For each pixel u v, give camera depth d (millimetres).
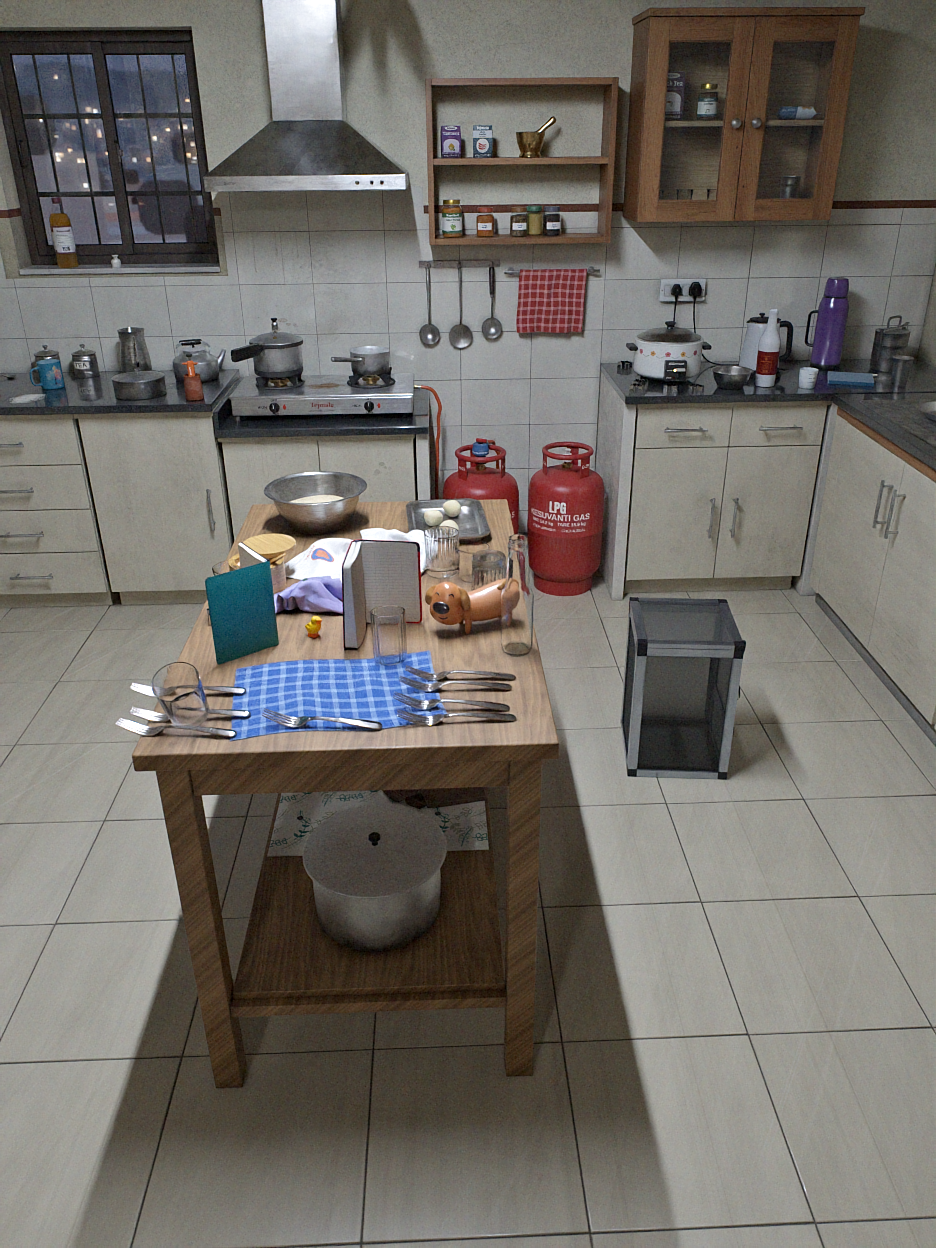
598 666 3518
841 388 3687
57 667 3542
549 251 3913
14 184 3840
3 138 3751
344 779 1641
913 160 3820
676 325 4066
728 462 3775
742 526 3900
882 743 3060
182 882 1718
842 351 4143
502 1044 2061
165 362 4051
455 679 1773
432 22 3545
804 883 2492
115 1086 1973
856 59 3654
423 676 1764
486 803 2413
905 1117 1897
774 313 3606
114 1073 2001
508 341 4068
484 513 2484
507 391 4163
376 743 1588
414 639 1915
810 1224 1714
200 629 1962
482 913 2071
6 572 3863
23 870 2559
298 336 3774
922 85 3702
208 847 1736
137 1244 1691
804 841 2640
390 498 3786
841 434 3599
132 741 3105
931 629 2973
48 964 2267
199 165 3880
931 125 3766
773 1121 1892
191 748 1579
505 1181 1788
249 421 3704
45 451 3647
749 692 3346
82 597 3991
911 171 3838
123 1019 2123
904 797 2812
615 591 3995
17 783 2905
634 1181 1786
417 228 3854
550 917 2391
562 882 2502
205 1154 1840
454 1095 1949
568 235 3786
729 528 3901
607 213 3678
